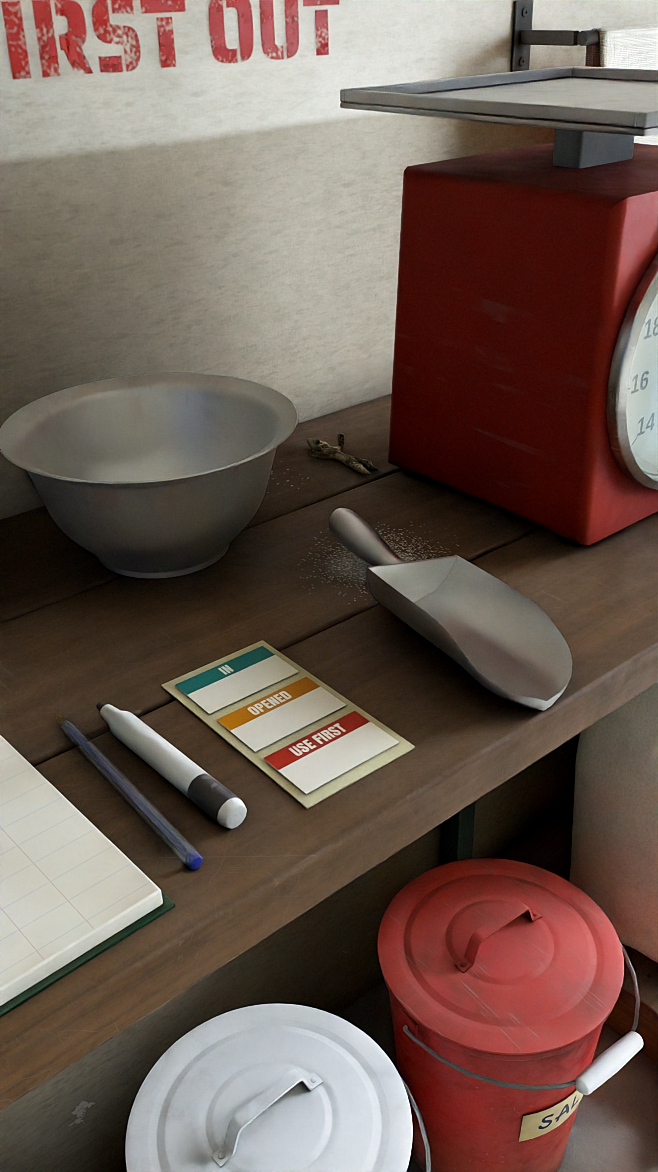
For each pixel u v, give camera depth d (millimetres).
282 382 934
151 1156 914
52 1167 1135
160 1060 997
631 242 627
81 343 793
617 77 822
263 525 777
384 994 1429
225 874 473
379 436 923
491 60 952
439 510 792
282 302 901
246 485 674
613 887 1299
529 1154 1123
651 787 1192
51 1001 416
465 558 725
